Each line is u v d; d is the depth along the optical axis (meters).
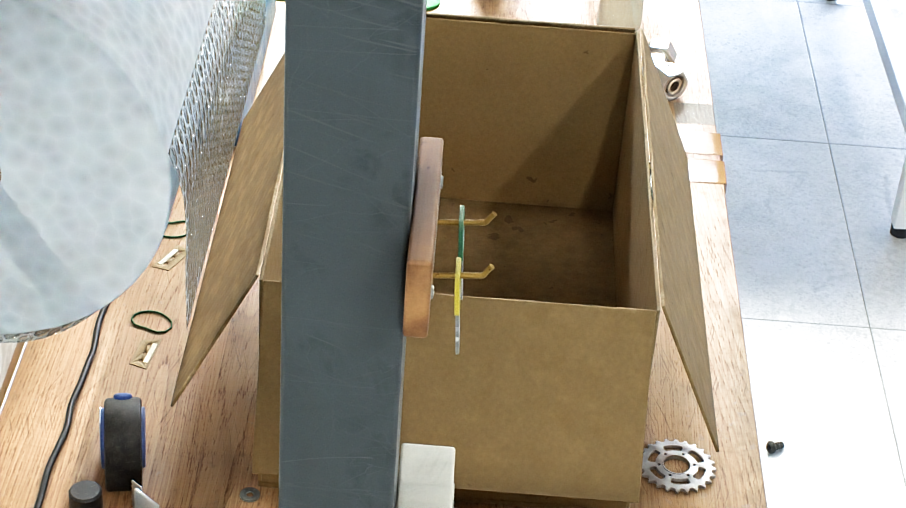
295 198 0.882
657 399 1.821
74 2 1.071
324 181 0.876
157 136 1.091
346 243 0.896
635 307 1.736
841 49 4.099
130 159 1.100
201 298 1.745
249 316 1.887
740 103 3.886
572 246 2.010
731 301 1.958
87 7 1.076
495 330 1.557
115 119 1.085
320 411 0.955
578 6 2.464
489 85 1.986
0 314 1.169
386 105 0.852
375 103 0.851
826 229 3.529
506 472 1.572
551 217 2.052
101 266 1.145
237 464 1.709
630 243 1.831
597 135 2.015
